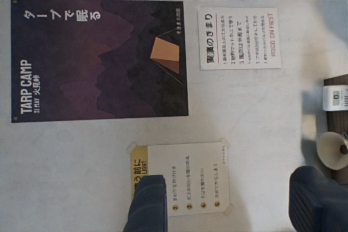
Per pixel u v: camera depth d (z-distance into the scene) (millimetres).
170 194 655
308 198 125
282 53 722
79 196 628
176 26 685
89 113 641
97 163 638
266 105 706
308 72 729
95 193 633
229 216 673
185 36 688
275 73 715
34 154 620
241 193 681
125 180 644
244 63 702
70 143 633
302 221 132
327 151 666
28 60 630
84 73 646
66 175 627
